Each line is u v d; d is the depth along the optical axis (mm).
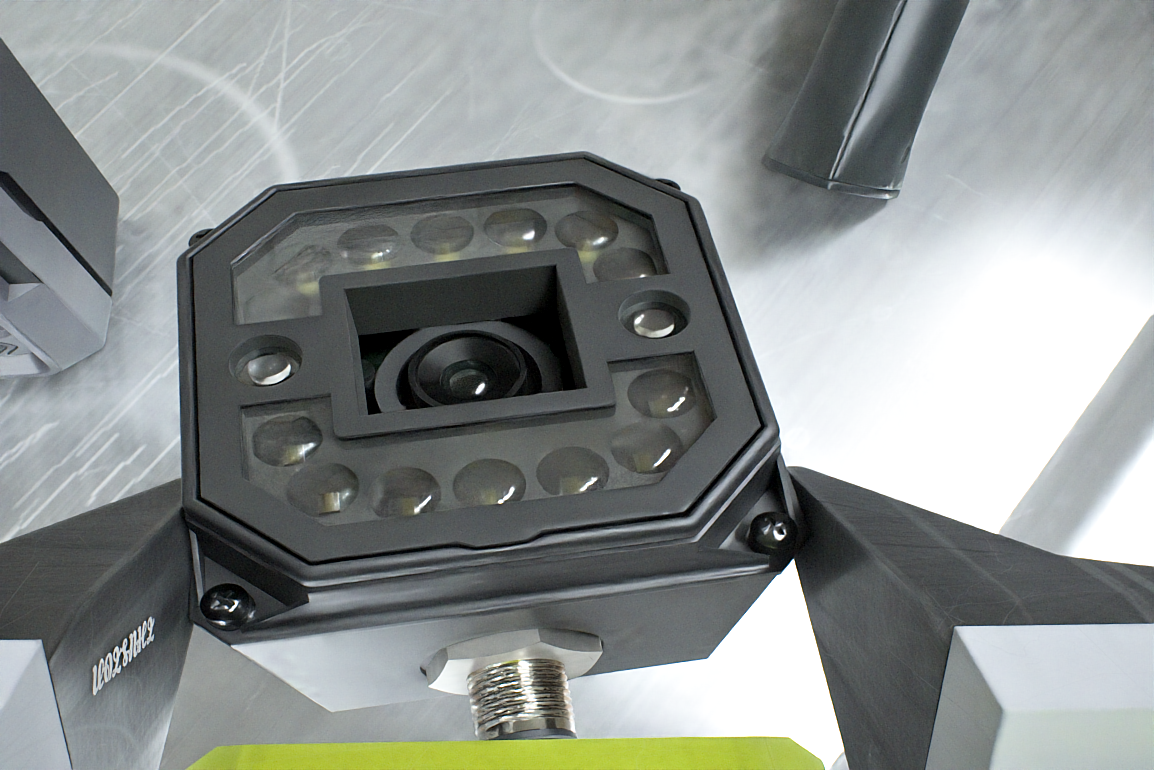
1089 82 401
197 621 143
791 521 145
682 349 149
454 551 134
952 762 103
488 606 143
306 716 336
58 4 417
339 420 144
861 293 377
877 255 381
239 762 70
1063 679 95
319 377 148
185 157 396
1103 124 396
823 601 143
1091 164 391
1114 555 342
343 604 139
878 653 122
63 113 403
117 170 395
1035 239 382
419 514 137
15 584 114
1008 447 359
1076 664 97
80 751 107
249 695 338
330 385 147
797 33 409
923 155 393
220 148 397
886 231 384
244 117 401
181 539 142
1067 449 358
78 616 107
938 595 110
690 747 71
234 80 406
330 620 142
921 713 110
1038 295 376
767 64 405
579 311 153
